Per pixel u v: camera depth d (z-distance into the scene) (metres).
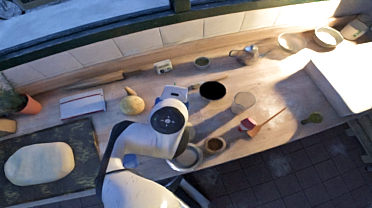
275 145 0.805
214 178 1.565
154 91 0.937
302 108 0.872
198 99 0.911
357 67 0.846
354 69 0.841
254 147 0.806
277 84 0.930
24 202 0.709
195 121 0.866
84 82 0.914
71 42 0.721
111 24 0.727
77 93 0.950
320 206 1.412
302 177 1.527
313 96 0.896
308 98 0.892
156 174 0.773
